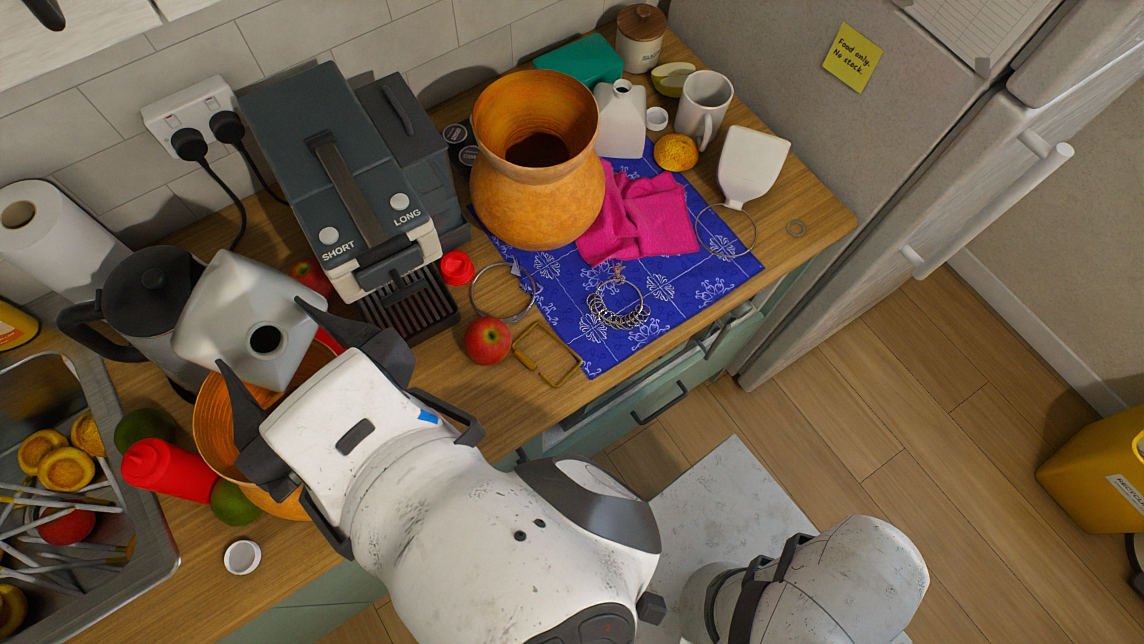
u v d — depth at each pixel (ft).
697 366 4.644
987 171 3.007
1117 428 5.256
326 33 2.906
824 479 5.748
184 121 2.736
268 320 1.621
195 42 2.591
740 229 3.373
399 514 1.027
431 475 1.063
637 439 5.876
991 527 5.592
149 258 2.438
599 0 3.772
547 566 0.913
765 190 3.210
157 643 2.545
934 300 6.497
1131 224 4.962
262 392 2.387
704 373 5.191
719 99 3.511
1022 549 5.519
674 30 4.065
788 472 5.770
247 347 1.567
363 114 2.547
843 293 3.969
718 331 4.350
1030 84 2.380
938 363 6.217
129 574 2.641
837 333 6.334
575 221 2.926
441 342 3.091
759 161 3.170
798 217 3.409
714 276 3.252
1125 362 5.578
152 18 1.406
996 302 6.395
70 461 3.224
